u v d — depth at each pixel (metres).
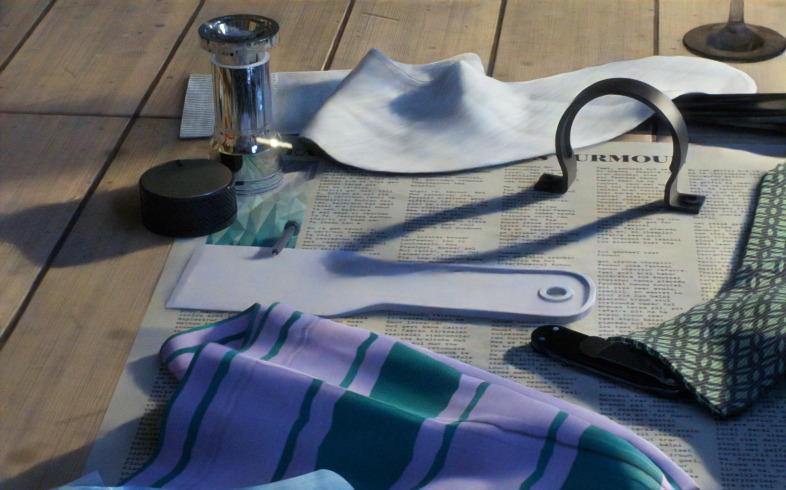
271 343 0.810
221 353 0.761
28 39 1.148
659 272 0.882
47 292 0.876
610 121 1.021
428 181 0.969
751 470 0.742
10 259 0.904
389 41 1.135
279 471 0.735
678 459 0.750
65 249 0.912
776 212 0.923
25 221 0.939
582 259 0.894
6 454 0.761
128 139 1.020
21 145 1.016
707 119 1.019
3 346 0.835
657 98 0.922
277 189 0.964
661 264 0.888
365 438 0.733
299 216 0.938
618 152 0.995
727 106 1.014
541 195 0.953
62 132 1.030
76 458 0.758
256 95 0.939
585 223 0.926
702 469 0.743
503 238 0.914
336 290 0.868
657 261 0.891
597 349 0.810
